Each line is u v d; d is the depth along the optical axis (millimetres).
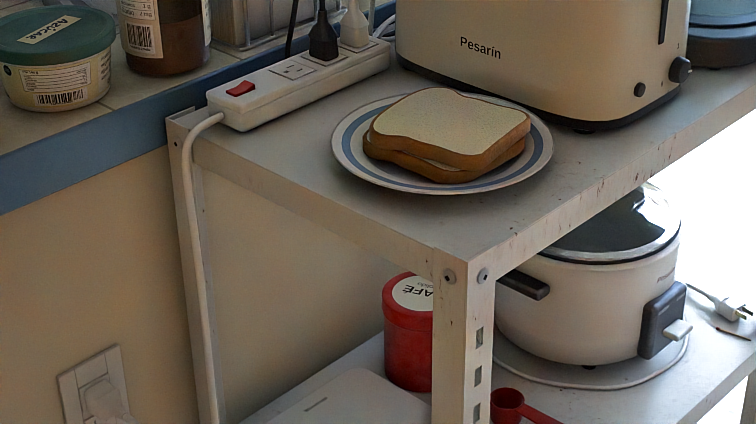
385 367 1391
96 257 1119
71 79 1050
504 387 1331
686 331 1367
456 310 916
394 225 940
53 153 1029
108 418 1154
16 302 1068
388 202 970
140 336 1197
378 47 1169
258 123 1081
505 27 1067
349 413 1313
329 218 988
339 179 1004
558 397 1360
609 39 1018
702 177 2835
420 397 1363
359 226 964
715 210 2703
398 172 1003
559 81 1051
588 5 1006
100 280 1132
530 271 1341
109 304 1151
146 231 1154
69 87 1053
